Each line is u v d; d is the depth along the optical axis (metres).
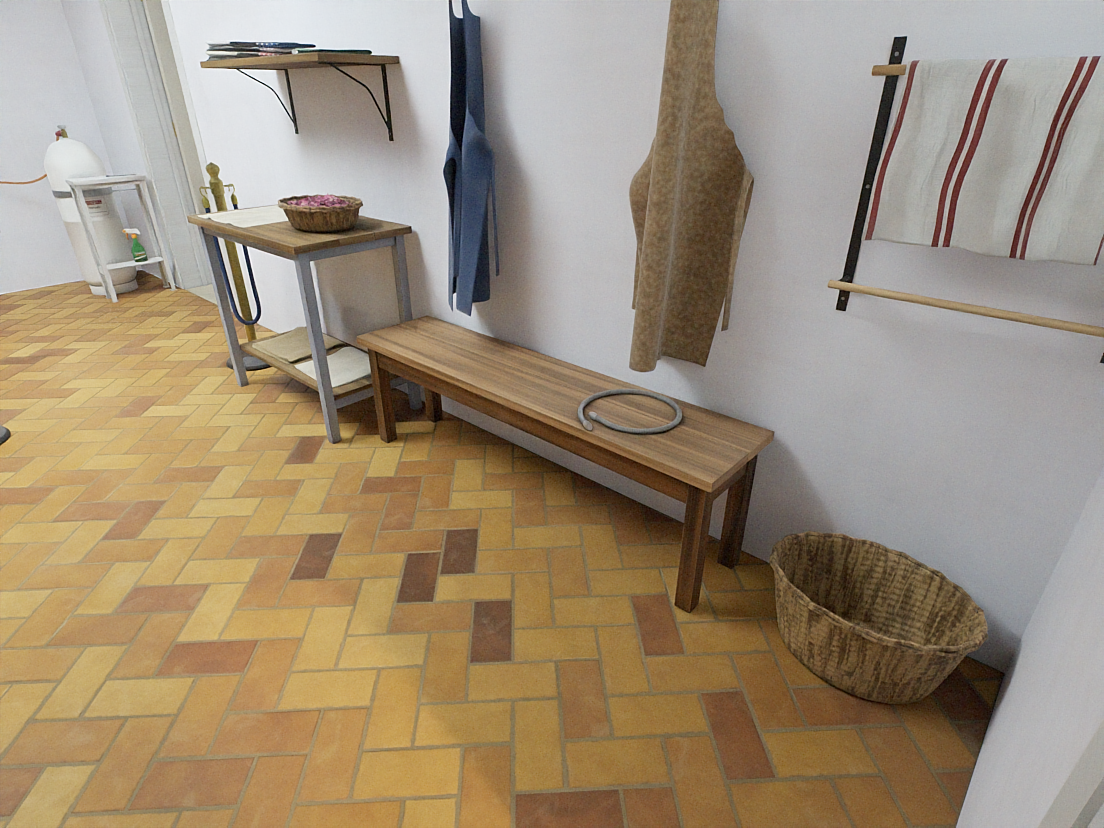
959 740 1.376
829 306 1.513
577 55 1.738
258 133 3.069
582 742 1.375
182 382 3.093
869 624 1.650
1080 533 1.178
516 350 2.230
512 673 1.539
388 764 1.332
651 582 1.823
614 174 1.790
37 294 4.460
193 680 1.524
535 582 1.824
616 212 1.830
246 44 2.396
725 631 1.656
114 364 3.303
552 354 2.216
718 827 1.216
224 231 2.480
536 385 1.964
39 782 1.300
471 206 2.015
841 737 1.384
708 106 1.496
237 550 1.957
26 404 2.881
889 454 1.539
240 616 1.710
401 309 2.607
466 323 2.483
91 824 1.225
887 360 1.466
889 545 1.620
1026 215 1.129
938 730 1.398
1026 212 1.128
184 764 1.333
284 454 2.475
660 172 1.497
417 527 2.057
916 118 1.183
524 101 1.915
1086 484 1.289
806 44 1.354
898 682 1.391
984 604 1.510
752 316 1.656
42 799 1.268
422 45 2.122
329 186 2.806
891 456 1.537
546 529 2.045
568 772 1.315
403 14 2.132
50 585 1.820
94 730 1.405
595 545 1.972
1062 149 1.058
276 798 1.269
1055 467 1.315
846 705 1.456
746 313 1.665
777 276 1.574
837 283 1.394
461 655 1.589
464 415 2.714
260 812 1.244
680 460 1.562
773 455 1.758
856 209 1.400
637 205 1.733
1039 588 1.416
